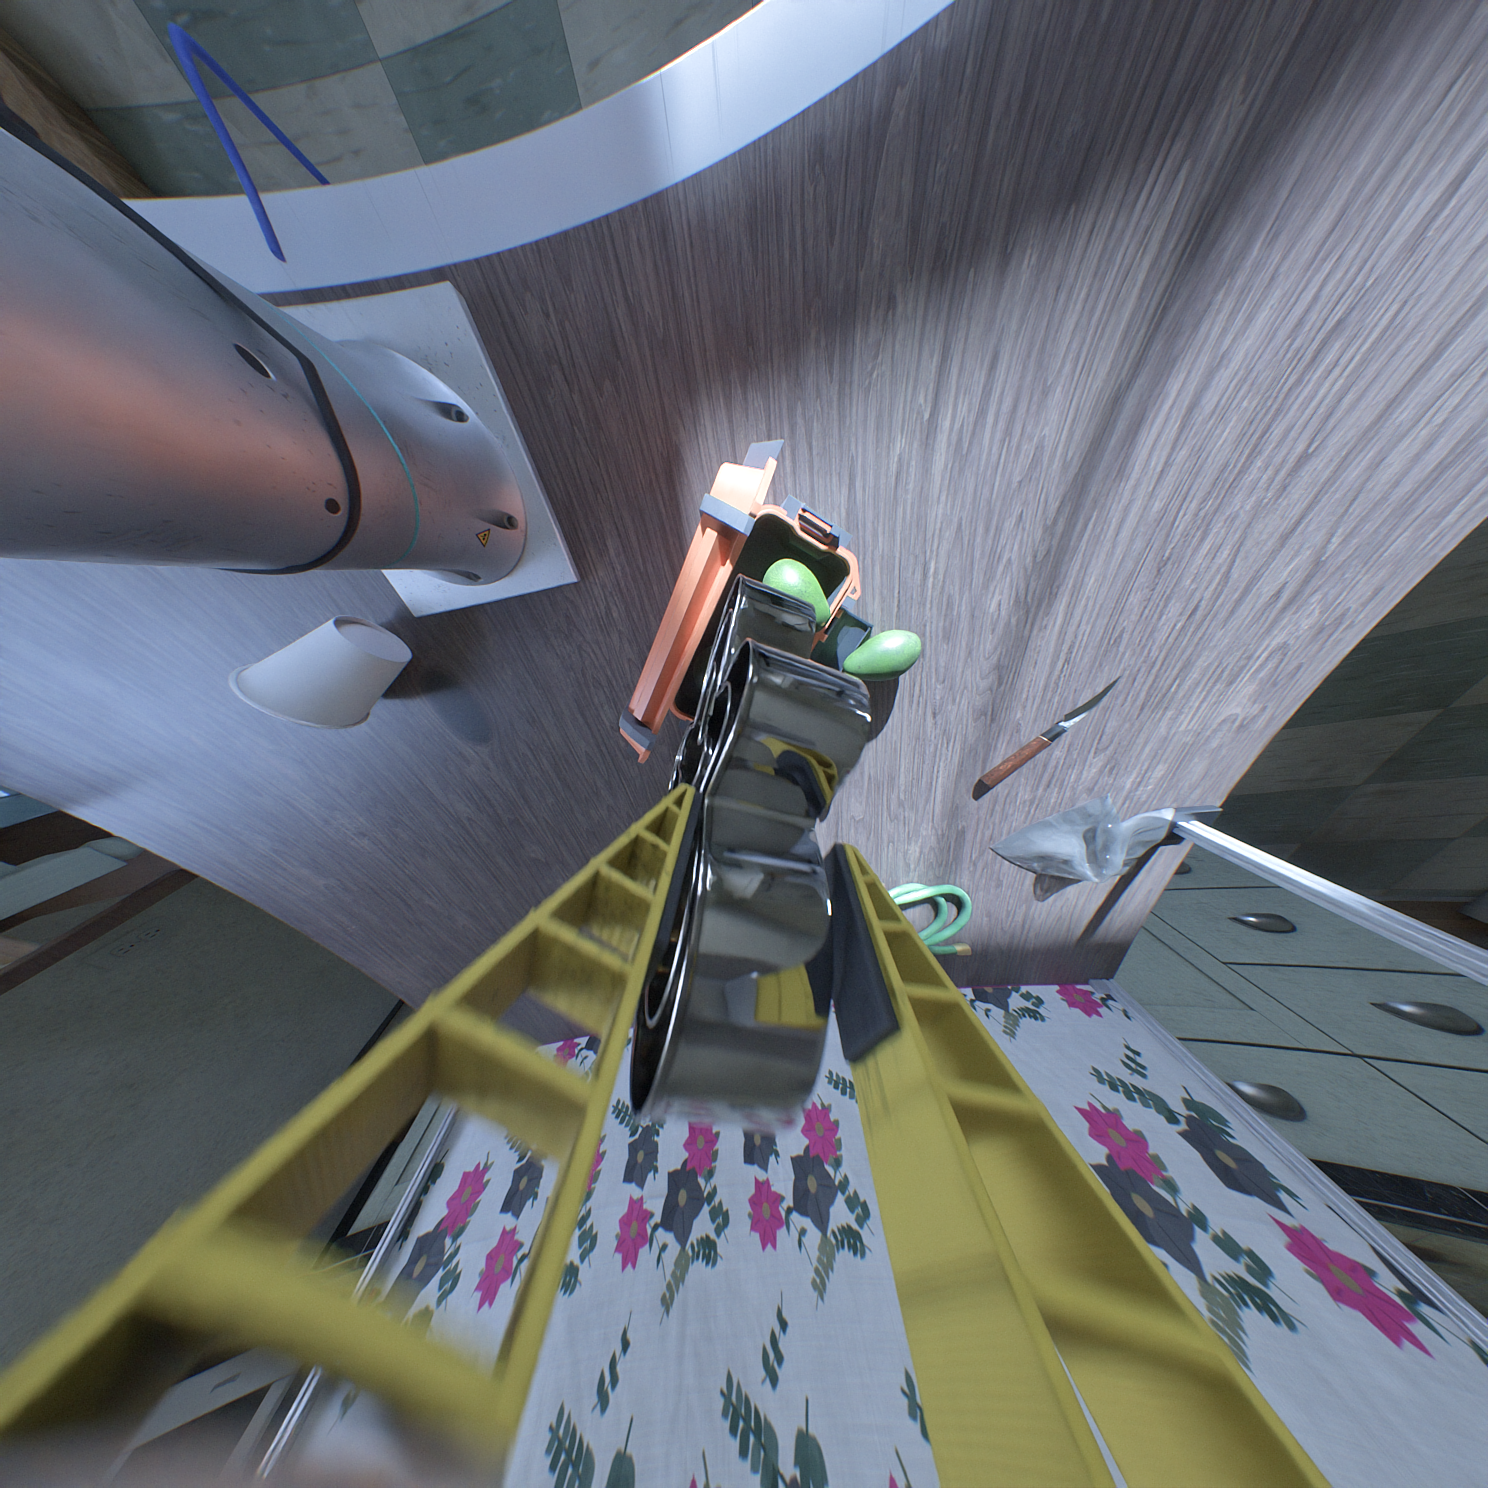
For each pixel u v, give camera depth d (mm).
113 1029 1251
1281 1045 1007
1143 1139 678
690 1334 617
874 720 500
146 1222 1292
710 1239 665
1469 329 355
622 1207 714
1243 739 527
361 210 298
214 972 1389
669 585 406
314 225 302
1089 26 278
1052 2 274
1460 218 330
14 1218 1163
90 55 773
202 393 167
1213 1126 687
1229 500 392
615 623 426
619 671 456
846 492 367
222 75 291
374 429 231
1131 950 1177
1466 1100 951
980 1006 825
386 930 702
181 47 274
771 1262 638
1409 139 312
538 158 285
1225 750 535
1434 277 341
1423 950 458
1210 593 432
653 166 286
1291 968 1114
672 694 276
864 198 292
